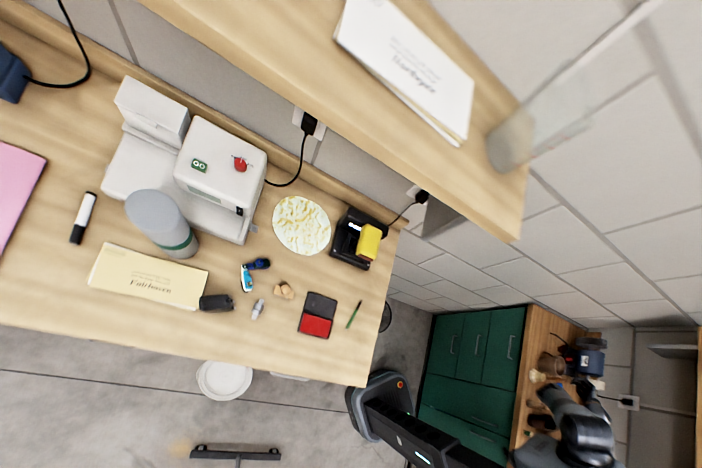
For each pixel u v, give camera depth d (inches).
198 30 9.46
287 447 62.99
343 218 30.23
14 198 20.02
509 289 51.53
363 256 27.77
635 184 22.62
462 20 14.93
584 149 20.63
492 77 16.84
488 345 61.71
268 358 28.86
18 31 20.84
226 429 57.03
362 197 32.23
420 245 42.26
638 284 38.63
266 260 28.19
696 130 17.62
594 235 30.28
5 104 20.36
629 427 52.91
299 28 10.77
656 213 25.15
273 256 29.53
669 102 16.46
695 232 26.36
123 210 23.49
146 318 23.97
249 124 25.94
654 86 15.84
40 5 19.41
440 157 14.34
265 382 61.18
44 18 19.65
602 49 14.52
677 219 25.28
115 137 23.41
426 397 76.44
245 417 58.89
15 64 19.66
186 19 9.20
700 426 38.45
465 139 15.38
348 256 32.18
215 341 26.51
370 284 35.43
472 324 68.05
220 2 9.39
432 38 14.40
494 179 16.54
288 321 30.05
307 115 22.35
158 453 51.33
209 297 23.31
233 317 27.37
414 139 13.50
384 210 33.76
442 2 14.40
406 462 79.40
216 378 49.20
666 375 50.24
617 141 19.47
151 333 24.10
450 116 14.18
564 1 13.35
